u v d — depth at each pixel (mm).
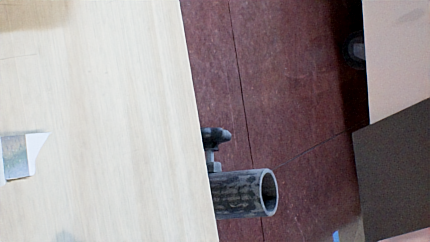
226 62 2026
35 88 399
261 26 2199
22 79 392
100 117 440
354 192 2641
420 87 115
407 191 115
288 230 2227
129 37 468
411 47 116
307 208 2338
